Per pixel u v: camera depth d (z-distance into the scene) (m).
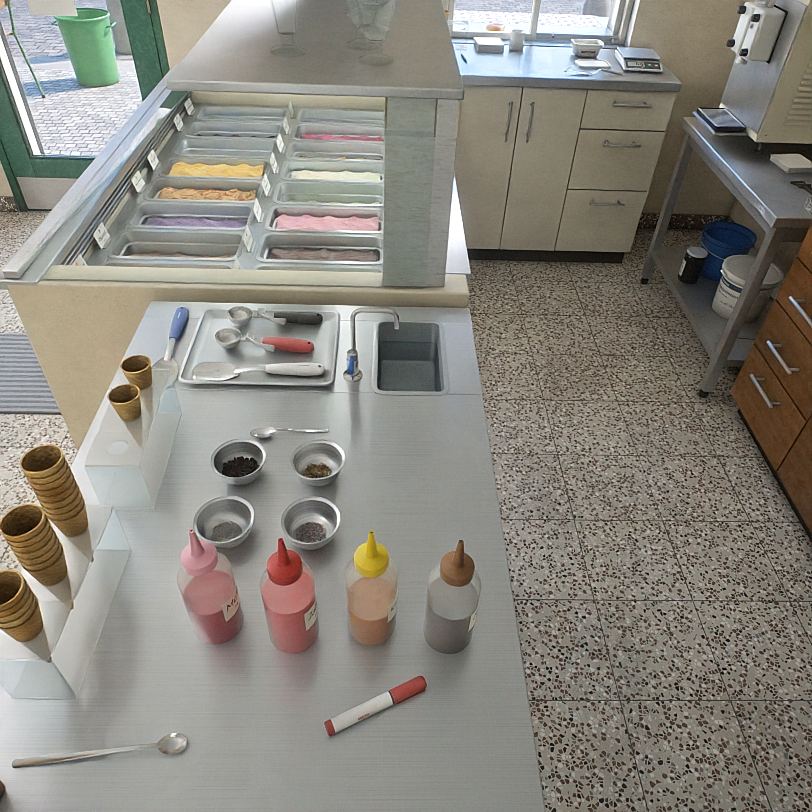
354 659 0.878
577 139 2.970
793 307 2.168
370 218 2.028
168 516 1.041
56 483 0.809
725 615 1.956
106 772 0.766
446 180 1.357
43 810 0.735
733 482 2.350
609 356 2.873
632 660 1.841
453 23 3.393
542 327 3.017
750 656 1.862
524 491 2.285
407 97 1.227
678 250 3.187
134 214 1.953
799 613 1.969
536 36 3.207
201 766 0.774
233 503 1.026
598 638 1.887
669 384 2.745
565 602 1.969
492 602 0.948
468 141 2.963
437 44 1.441
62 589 0.845
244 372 1.306
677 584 2.029
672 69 3.217
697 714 1.736
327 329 1.422
